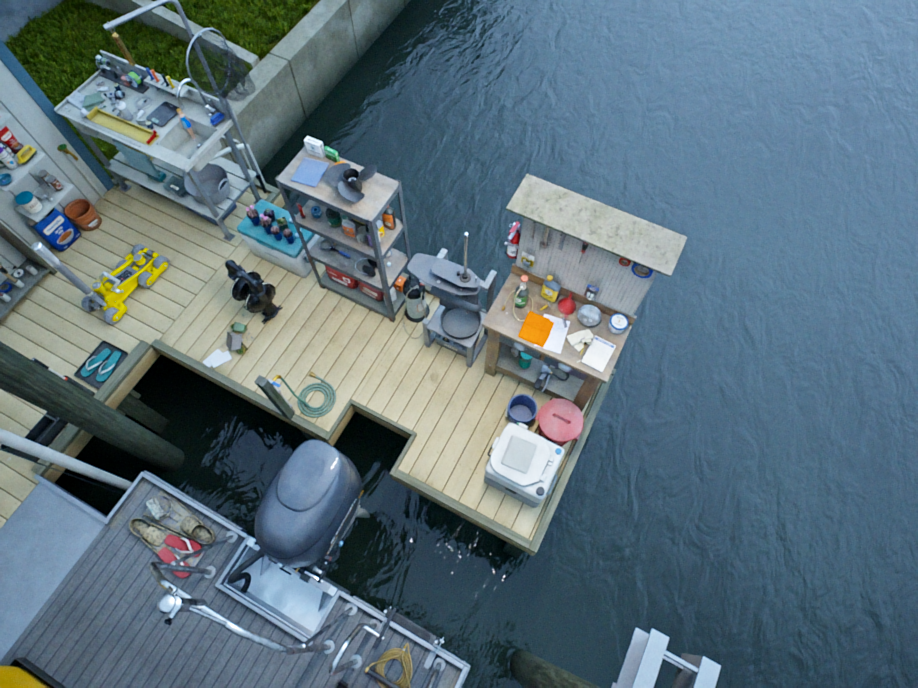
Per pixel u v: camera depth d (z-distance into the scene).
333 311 4.667
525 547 3.834
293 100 6.547
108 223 5.053
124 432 4.185
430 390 4.366
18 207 4.517
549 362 3.699
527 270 3.698
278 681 3.524
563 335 3.591
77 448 4.256
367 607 3.666
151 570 2.891
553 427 3.844
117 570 3.802
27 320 4.626
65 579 3.777
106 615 3.683
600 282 3.406
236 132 5.937
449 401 4.349
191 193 4.730
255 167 4.810
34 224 4.687
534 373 4.163
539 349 3.550
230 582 3.613
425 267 3.762
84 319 4.631
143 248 4.814
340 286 4.667
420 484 4.009
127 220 5.068
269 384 3.678
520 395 4.150
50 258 3.961
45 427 4.217
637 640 1.763
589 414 4.237
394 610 3.222
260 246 4.645
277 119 6.436
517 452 3.730
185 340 4.549
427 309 4.647
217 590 3.749
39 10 6.463
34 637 3.627
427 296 4.731
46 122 4.458
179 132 4.410
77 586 3.758
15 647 3.603
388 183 3.581
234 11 6.355
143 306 4.685
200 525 3.919
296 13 6.479
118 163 4.974
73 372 4.427
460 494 4.024
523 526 3.929
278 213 4.637
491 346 3.966
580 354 3.528
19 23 6.338
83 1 6.631
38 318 4.634
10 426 4.236
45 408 3.506
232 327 4.542
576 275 3.465
